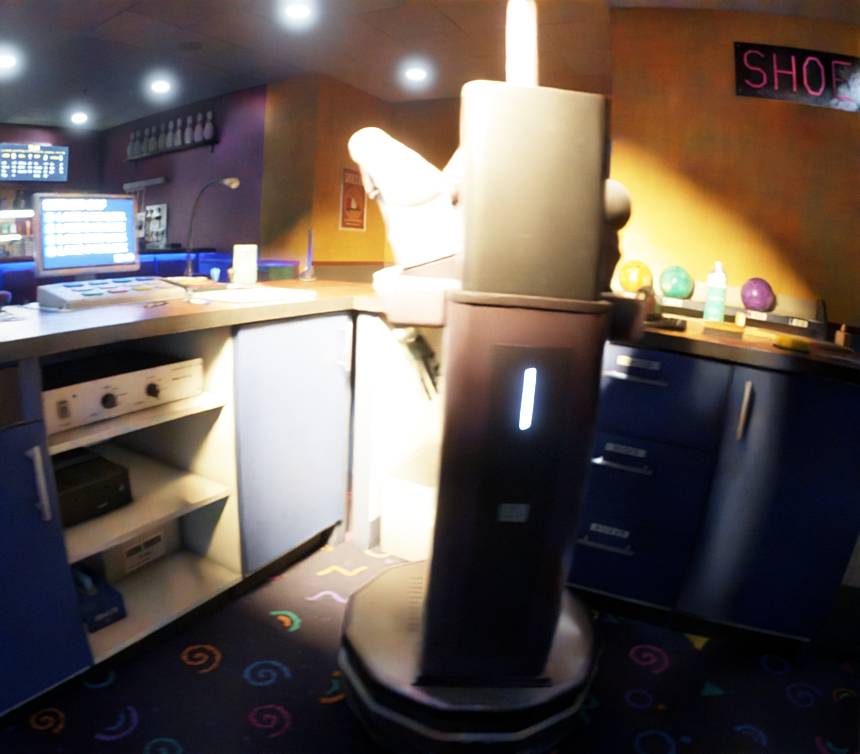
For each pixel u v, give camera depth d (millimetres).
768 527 1246
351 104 5546
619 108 3122
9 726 1014
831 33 2210
